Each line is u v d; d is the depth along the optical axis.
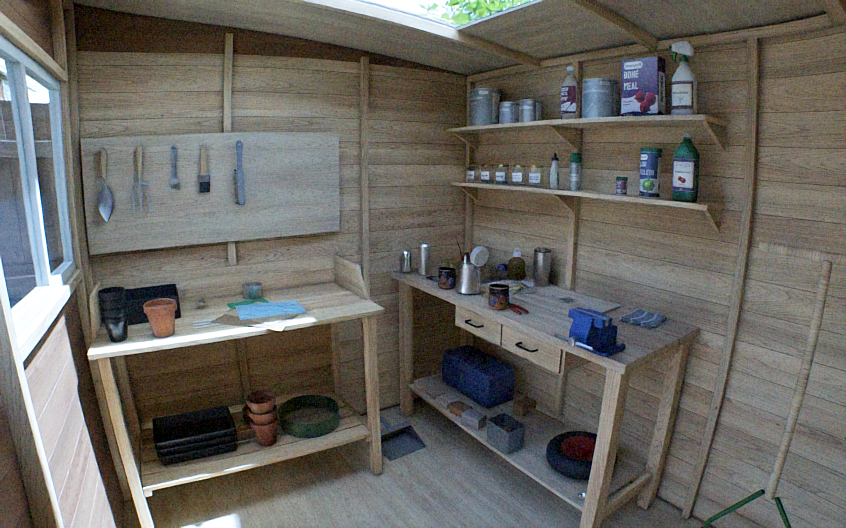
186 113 1.897
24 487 0.809
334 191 2.326
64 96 1.400
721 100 1.506
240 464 1.750
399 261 2.670
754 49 1.338
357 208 2.471
